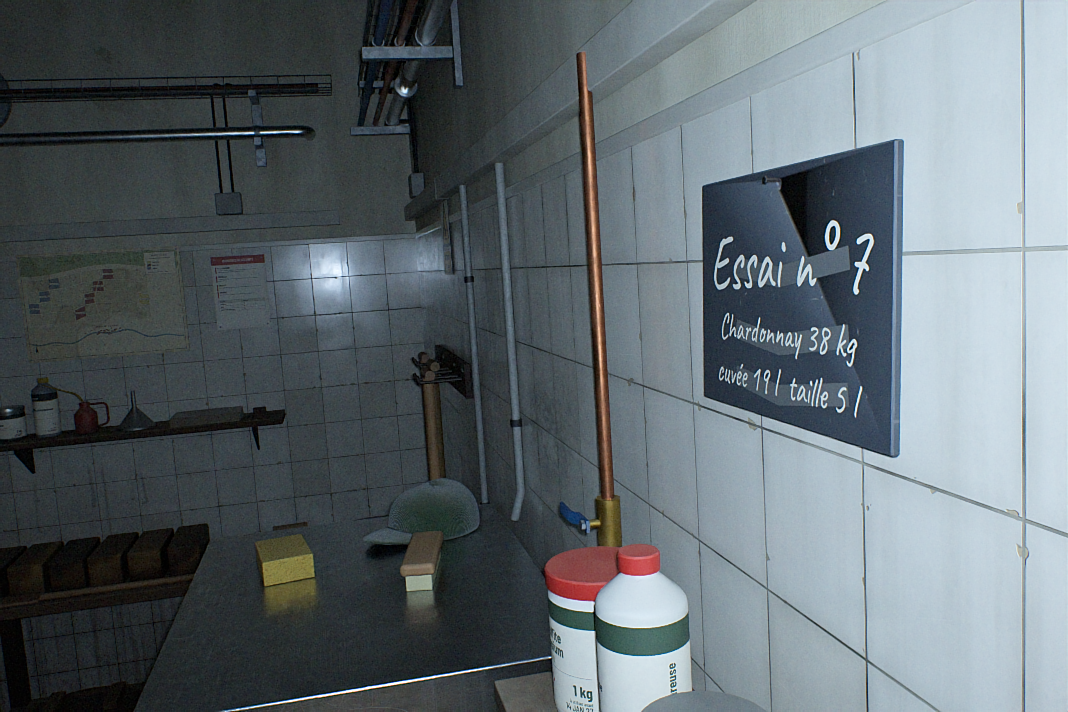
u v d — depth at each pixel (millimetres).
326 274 3601
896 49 558
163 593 3166
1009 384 489
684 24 783
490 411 2204
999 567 509
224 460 3576
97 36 3327
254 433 3442
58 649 3495
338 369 3648
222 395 3551
